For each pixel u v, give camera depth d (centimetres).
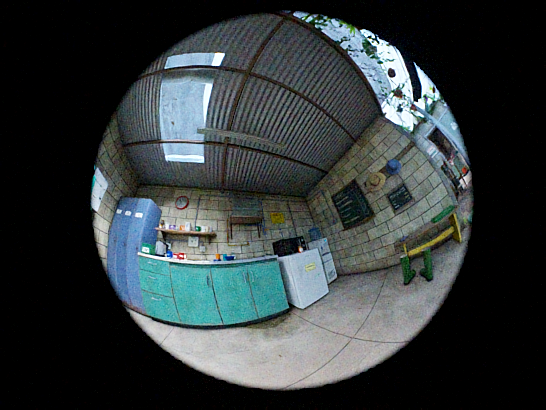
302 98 91.1
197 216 138.3
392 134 87.8
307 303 89.5
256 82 64.5
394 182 100.1
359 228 153.3
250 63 37.2
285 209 239.0
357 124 129.1
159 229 78.2
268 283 98.6
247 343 28.2
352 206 169.7
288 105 97.3
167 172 108.4
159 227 81.9
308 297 95.4
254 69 49.0
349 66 39.7
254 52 28.8
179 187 139.4
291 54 35.9
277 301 88.0
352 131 142.3
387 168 105.3
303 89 79.4
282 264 133.9
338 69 48.6
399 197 92.3
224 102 74.0
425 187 51.8
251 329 50.4
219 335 30.1
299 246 147.0
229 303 65.6
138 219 47.9
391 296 34.6
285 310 86.7
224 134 94.8
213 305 55.8
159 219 92.3
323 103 97.7
